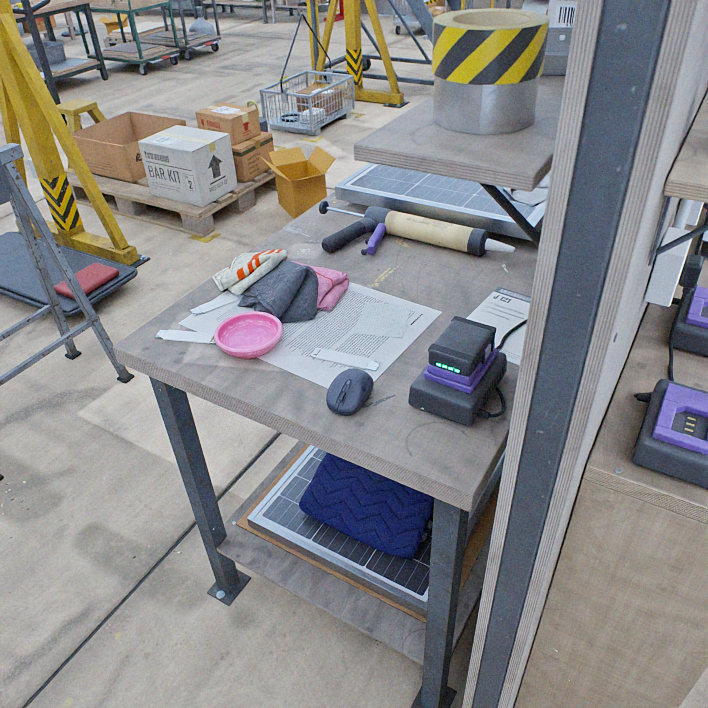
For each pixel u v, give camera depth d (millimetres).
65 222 3173
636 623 944
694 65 502
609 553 889
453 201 1436
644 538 838
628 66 433
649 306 1102
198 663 1524
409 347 1102
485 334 945
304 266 1182
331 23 5025
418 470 875
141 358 1111
